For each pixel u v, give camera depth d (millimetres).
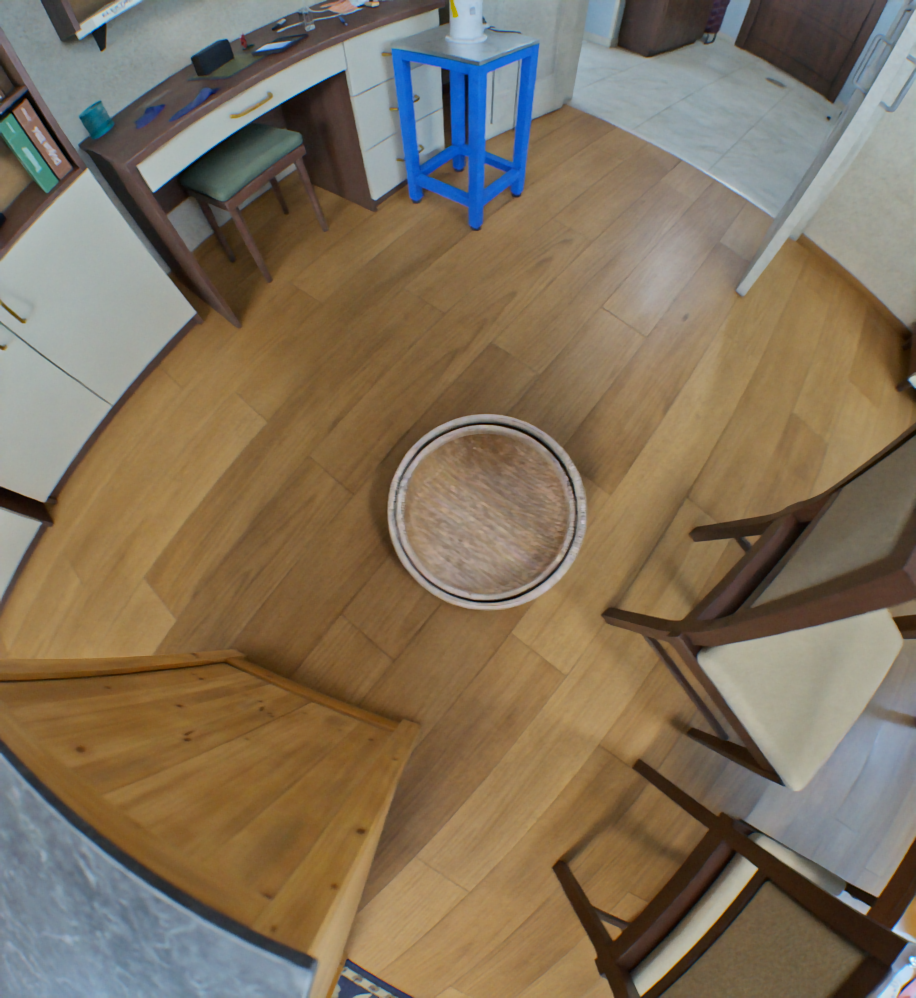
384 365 1335
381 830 923
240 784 477
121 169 703
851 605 324
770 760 637
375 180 1375
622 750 1060
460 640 1134
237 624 1131
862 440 1306
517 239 1481
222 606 1143
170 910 207
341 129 1179
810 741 623
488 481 1231
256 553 1183
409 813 1013
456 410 1297
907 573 247
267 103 827
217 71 742
